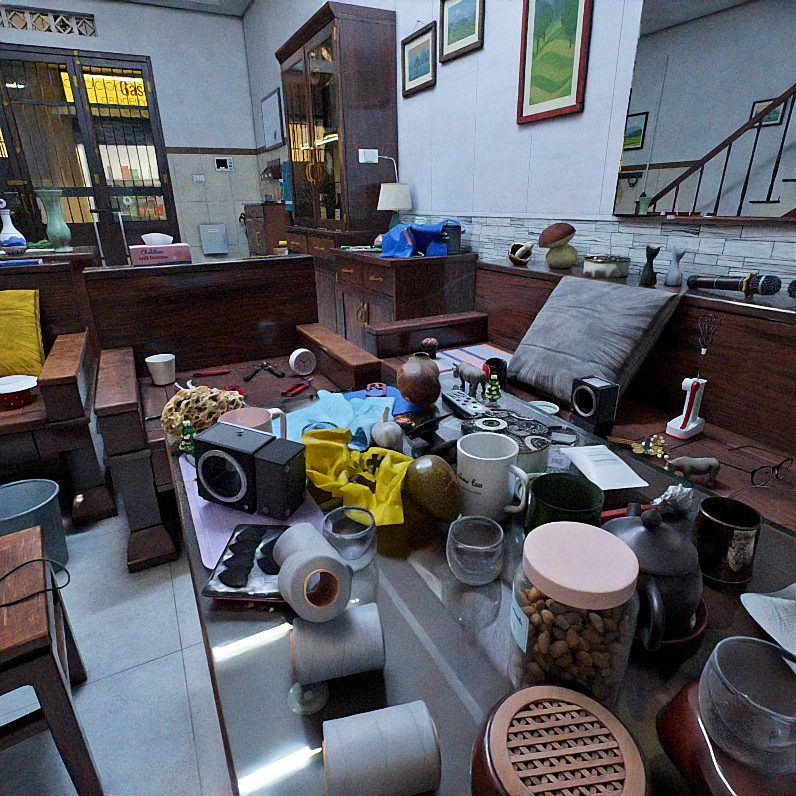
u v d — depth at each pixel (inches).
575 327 58.15
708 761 13.26
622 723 14.25
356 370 61.68
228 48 218.92
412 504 27.46
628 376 54.61
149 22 204.04
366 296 106.78
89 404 65.53
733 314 50.43
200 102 220.49
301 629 18.07
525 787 12.64
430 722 14.76
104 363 63.61
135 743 38.93
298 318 80.78
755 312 48.43
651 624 17.95
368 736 14.40
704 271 60.97
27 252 84.52
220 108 224.60
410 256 97.07
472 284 101.87
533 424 33.68
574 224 77.25
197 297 72.93
